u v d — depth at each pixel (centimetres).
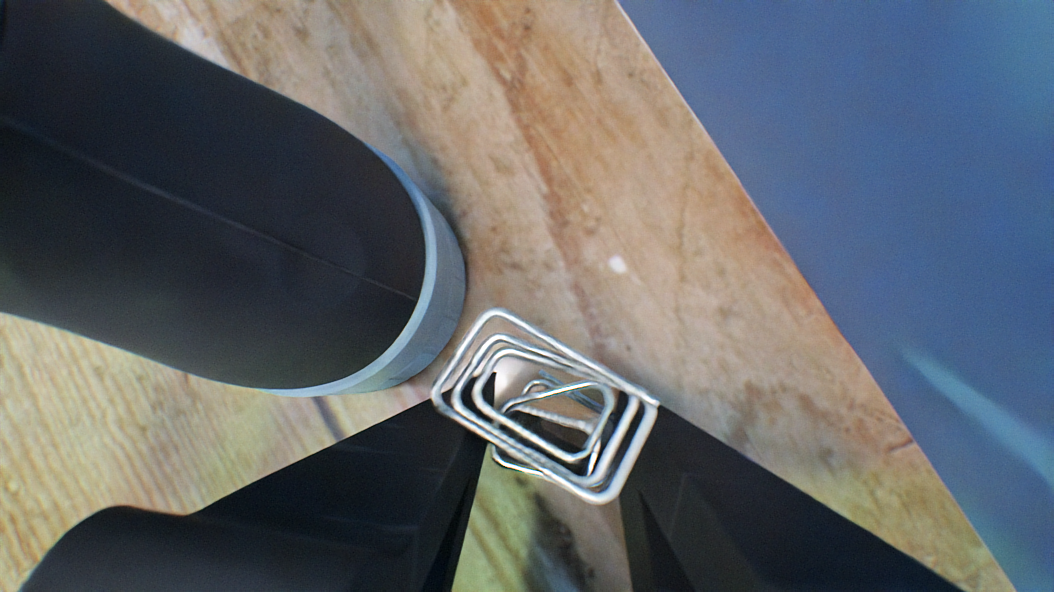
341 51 14.8
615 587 13.3
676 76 13.7
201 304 6.4
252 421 14.2
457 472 8.7
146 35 5.4
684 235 13.8
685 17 11.7
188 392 14.4
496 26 14.6
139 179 5.0
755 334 13.5
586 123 14.2
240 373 8.4
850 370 13.3
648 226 13.9
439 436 8.7
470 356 13.9
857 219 10.2
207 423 14.3
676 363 13.6
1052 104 5.9
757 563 6.6
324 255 7.8
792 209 12.2
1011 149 6.6
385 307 9.4
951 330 9.6
